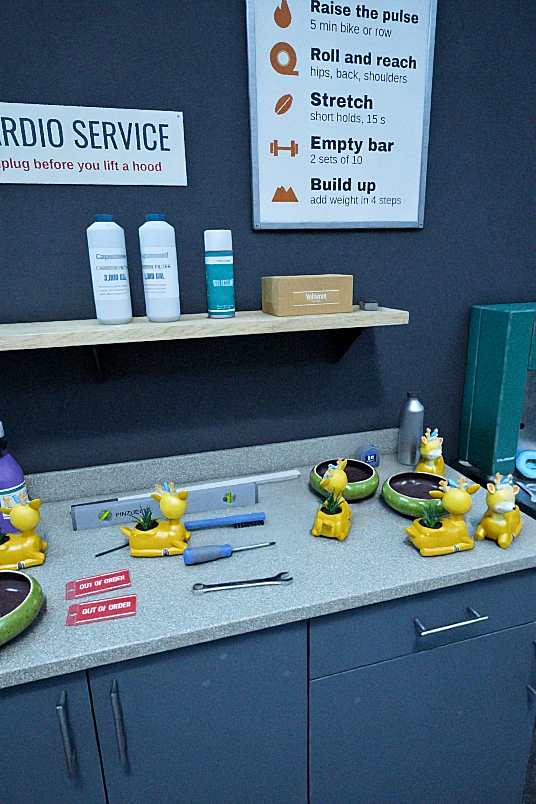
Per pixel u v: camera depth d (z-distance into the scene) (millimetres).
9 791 854
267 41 1162
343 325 1180
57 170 1118
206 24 1126
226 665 912
